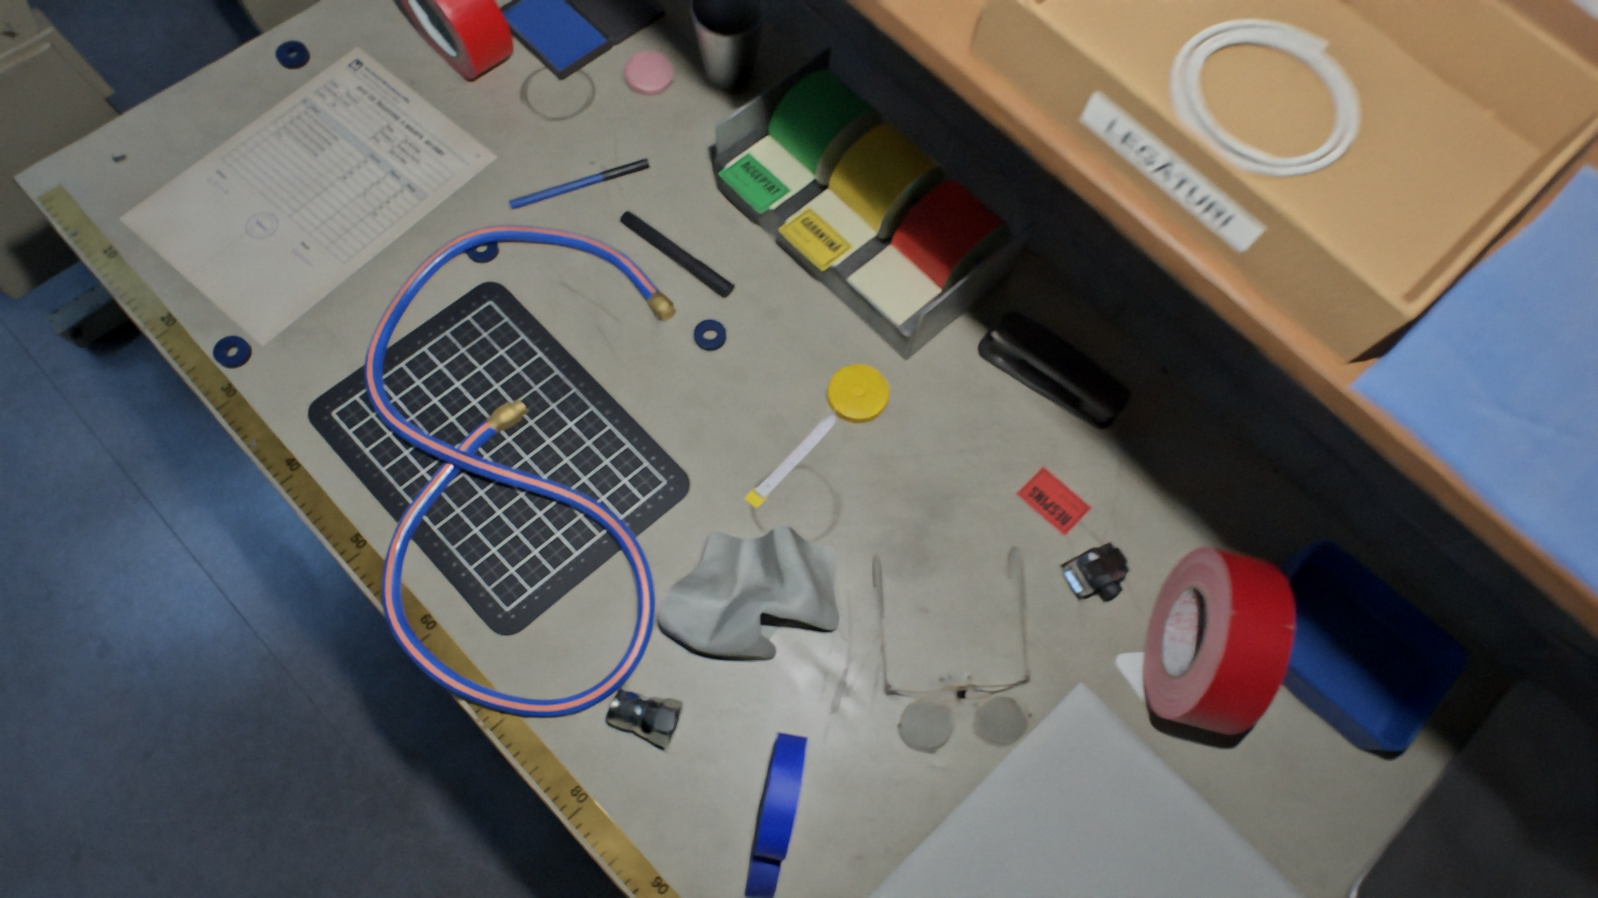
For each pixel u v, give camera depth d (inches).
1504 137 19.06
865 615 33.47
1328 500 38.66
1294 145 18.64
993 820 31.39
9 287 62.32
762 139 36.64
